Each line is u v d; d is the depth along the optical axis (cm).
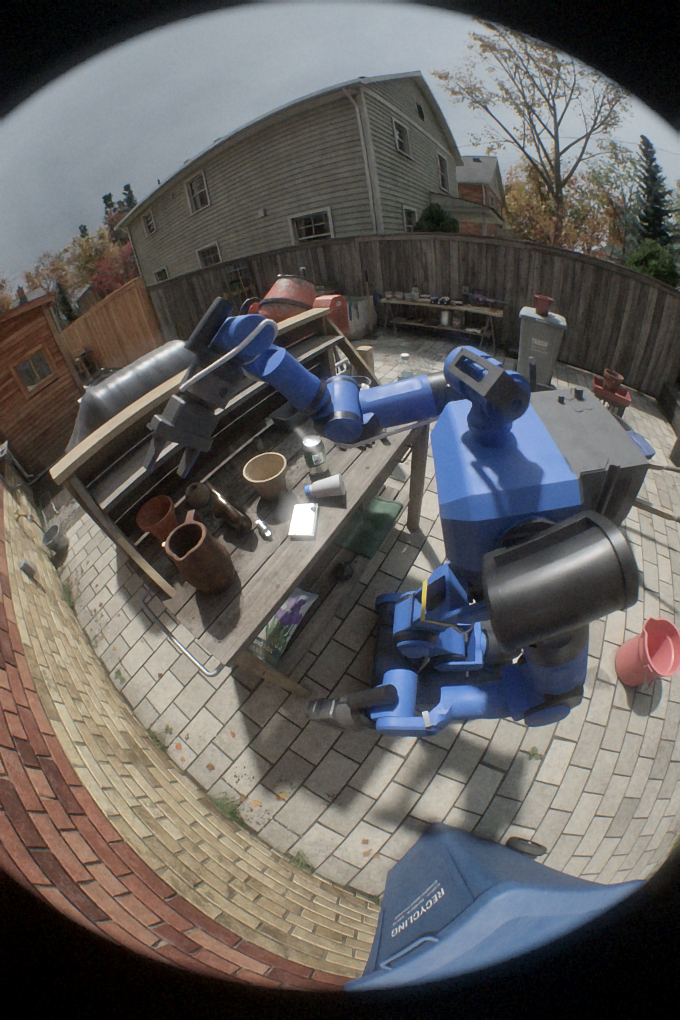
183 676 133.5
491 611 23.6
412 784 86.9
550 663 24.1
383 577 166.1
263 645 115.9
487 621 121.8
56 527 209.3
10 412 263.7
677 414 209.7
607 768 60.8
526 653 26.7
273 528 83.2
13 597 95.8
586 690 95.2
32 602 113.4
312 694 124.8
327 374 141.4
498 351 384.5
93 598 173.0
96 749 63.6
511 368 338.7
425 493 205.9
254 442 108.1
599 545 19.7
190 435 43.8
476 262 323.6
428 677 109.4
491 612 23.6
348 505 85.6
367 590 161.9
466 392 34.1
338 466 97.9
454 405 44.9
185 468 48.4
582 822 44.9
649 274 196.6
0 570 99.2
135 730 101.1
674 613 99.8
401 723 38.9
